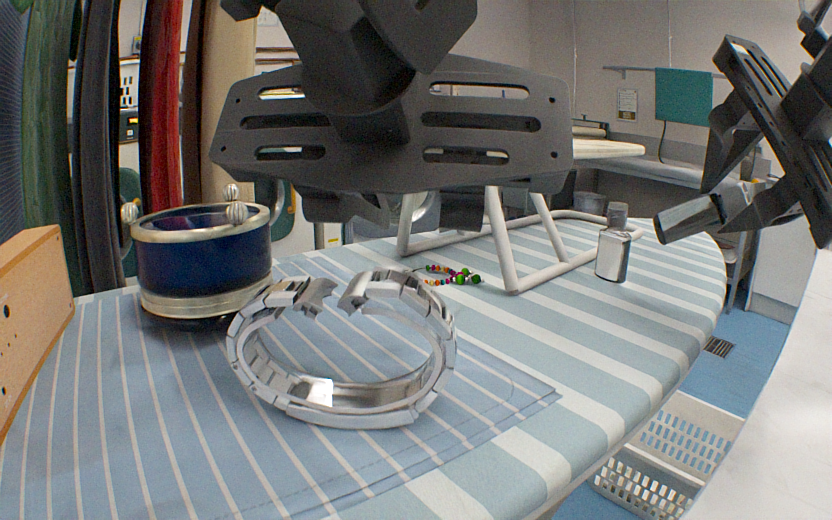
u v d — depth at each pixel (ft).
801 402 0.512
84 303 1.058
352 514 0.522
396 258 1.556
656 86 9.817
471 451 0.652
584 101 12.829
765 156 8.564
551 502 0.655
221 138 0.600
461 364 0.885
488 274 1.418
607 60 11.805
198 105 2.328
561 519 3.717
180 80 8.164
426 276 1.393
